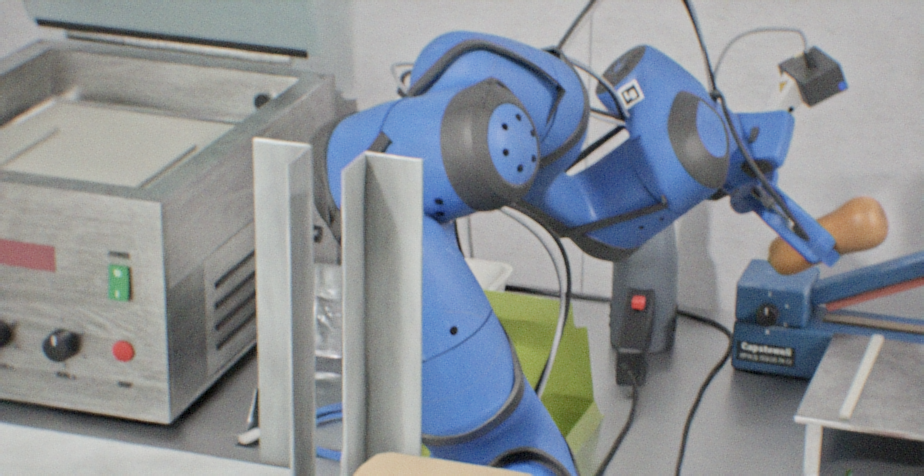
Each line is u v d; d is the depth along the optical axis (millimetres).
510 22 2891
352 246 1293
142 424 2593
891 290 2702
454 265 1968
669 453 2558
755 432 2612
